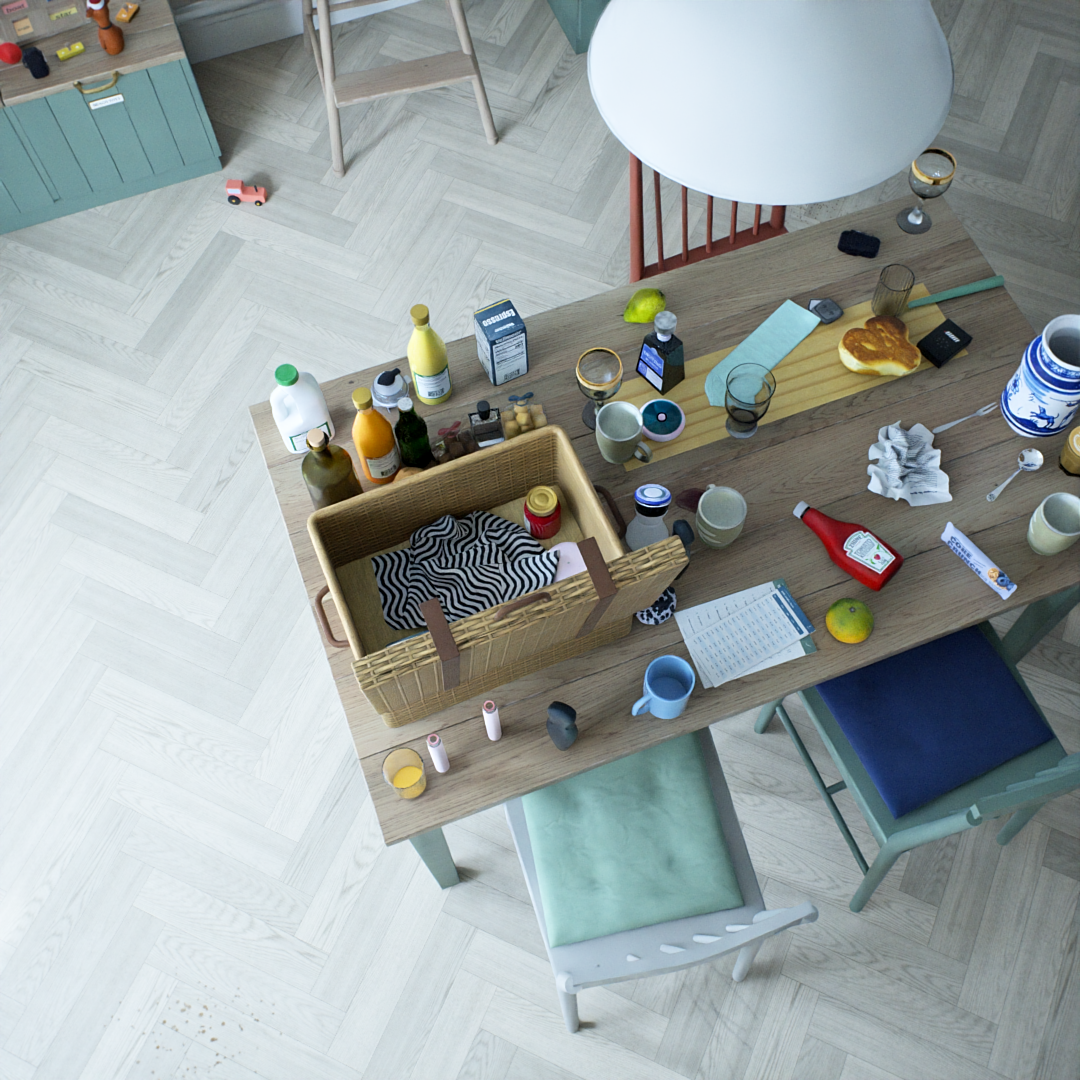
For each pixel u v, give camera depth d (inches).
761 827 106.62
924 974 101.00
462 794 78.48
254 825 107.59
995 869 104.64
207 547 119.78
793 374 92.11
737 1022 99.66
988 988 100.42
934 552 85.38
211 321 131.83
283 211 138.42
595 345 93.69
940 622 83.06
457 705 81.13
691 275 96.46
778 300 95.28
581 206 137.87
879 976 101.00
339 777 109.34
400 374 92.87
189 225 137.79
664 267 111.40
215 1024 100.39
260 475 123.26
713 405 90.78
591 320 94.73
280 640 115.29
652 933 85.63
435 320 131.30
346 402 91.85
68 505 122.17
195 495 122.39
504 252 135.19
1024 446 89.00
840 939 102.36
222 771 109.80
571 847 86.99
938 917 102.98
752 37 48.73
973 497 87.24
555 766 79.17
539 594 60.19
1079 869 104.49
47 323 132.15
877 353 90.16
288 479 89.01
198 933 103.61
